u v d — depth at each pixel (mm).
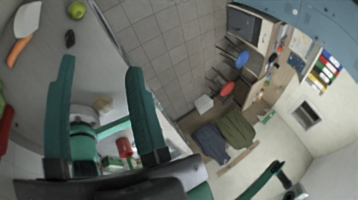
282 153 1778
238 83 2879
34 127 274
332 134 916
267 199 1404
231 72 2626
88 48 272
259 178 277
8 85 137
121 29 1029
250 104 2429
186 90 2219
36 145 303
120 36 1071
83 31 236
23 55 149
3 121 112
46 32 170
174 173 64
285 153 1753
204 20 1409
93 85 352
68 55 66
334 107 839
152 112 93
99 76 345
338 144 768
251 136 2022
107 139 565
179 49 1550
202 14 1333
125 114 518
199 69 2014
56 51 218
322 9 379
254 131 2051
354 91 430
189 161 75
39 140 315
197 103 2549
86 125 358
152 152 78
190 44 1579
